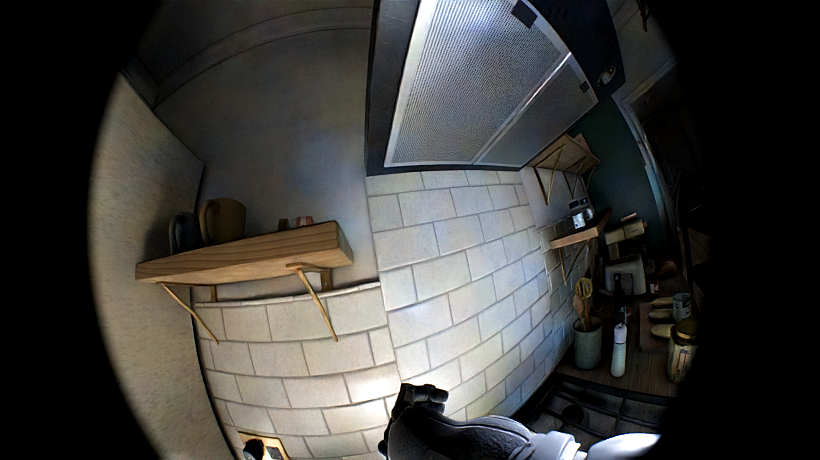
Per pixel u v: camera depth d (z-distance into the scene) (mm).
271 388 208
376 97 194
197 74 321
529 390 324
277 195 329
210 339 187
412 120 242
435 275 360
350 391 254
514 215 468
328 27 577
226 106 343
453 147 331
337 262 246
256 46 460
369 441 222
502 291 389
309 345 263
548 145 368
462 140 312
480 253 400
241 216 217
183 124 266
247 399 177
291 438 178
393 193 389
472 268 384
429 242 376
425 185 413
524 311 393
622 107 467
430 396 129
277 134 366
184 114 273
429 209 397
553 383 308
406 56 143
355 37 591
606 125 536
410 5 91
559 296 446
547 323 402
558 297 443
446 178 434
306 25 533
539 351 368
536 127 280
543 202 554
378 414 250
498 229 435
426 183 414
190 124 280
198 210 251
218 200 174
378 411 252
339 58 510
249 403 175
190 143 270
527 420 238
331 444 199
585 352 272
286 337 254
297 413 207
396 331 311
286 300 275
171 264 85
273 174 338
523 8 73
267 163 340
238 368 195
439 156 355
